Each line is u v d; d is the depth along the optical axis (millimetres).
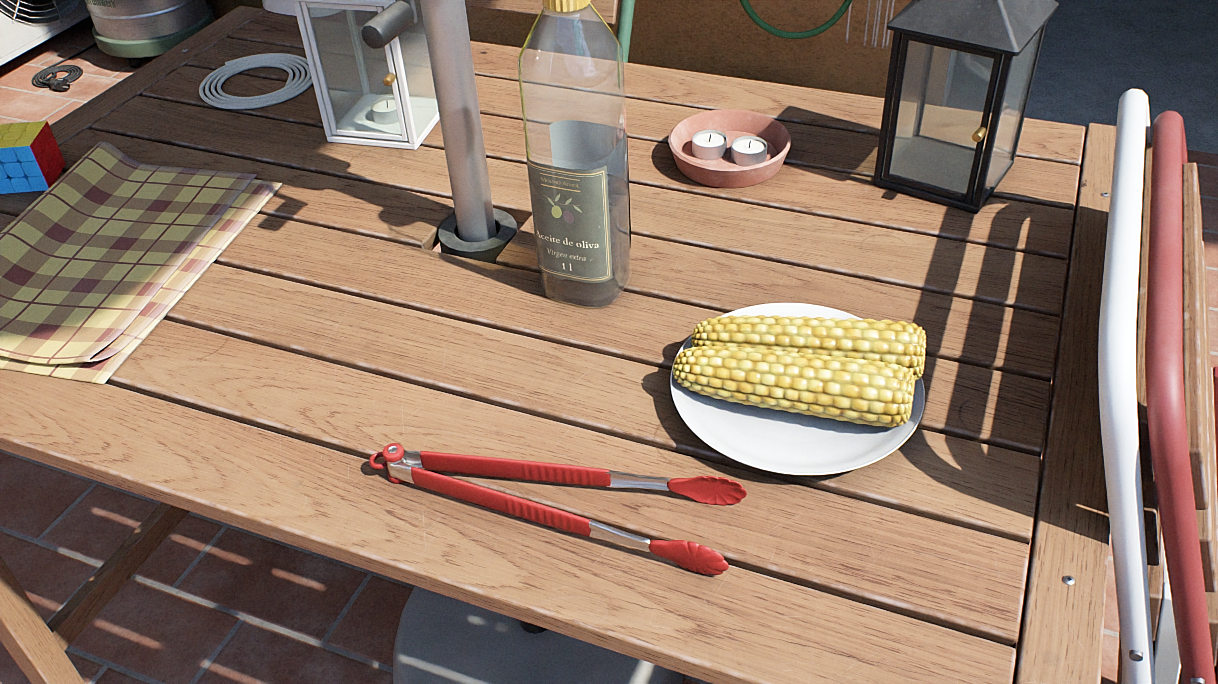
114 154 1155
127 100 1312
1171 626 823
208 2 3282
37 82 3045
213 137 1226
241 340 939
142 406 878
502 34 2941
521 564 735
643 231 1041
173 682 1522
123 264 1026
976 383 853
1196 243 844
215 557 1693
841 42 2580
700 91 1258
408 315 955
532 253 1020
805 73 2667
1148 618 760
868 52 2569
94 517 1770
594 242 899
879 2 2484
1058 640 670
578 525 737
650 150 1158
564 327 932
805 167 1117
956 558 722
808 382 790
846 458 780
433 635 1482
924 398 814
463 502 781
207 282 1008
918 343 806
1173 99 2683
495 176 1132
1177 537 697
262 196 1113
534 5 1615
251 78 1340
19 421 871
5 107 2947
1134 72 2803
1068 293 936
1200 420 695
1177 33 2968
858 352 814
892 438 788
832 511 759
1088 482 769
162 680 1525
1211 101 2666
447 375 890
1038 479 775
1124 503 696
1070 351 878
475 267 1006
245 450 833
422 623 1499
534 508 746
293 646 1559
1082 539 730
